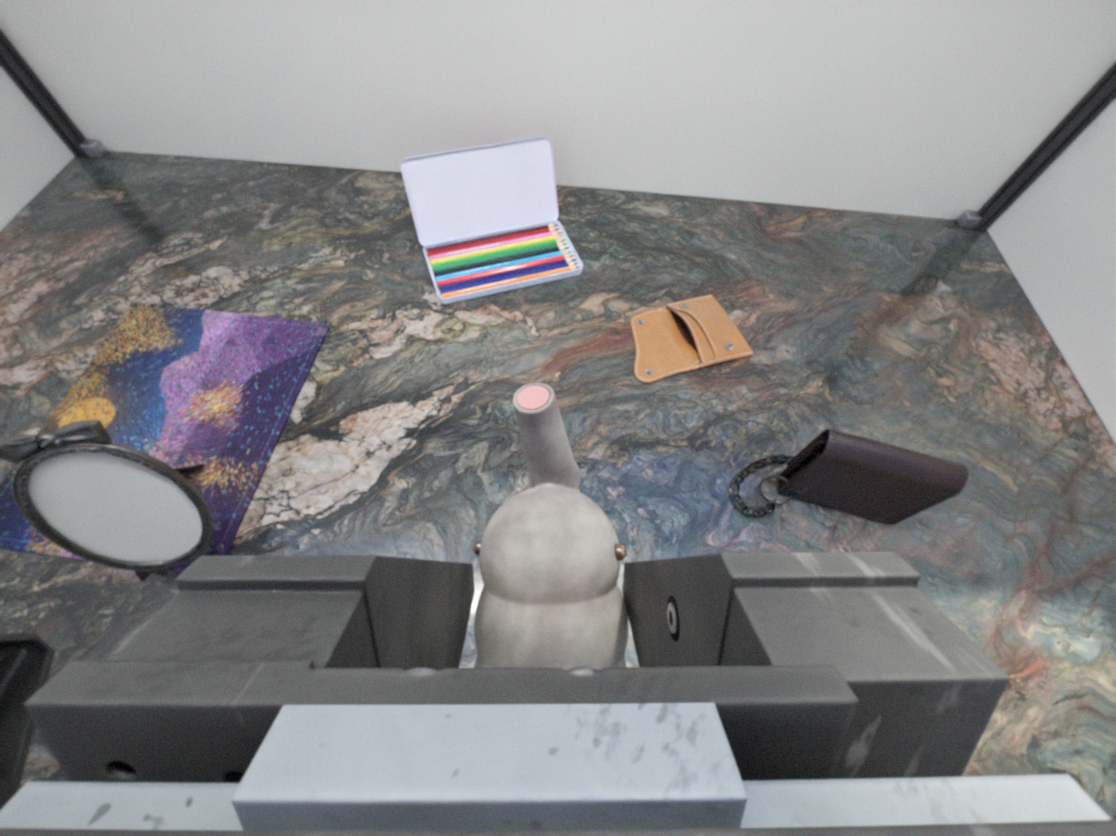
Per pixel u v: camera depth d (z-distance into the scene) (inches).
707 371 20.61
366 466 17.70
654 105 22.89
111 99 24.33
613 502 17.39
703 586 2.90
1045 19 18.95
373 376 19.75
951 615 15.85
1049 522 17.70
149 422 18.11
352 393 19.29
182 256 22.81
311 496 17.02
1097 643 15.57
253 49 21.96
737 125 23.40
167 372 19.29
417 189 22.17
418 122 24.36
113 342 19.93
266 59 22.29
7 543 15.62
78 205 24.38
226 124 25.10
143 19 21.18
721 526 17.10
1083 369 21.02
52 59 22.84
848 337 21.96
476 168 22.49
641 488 17.72
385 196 25.71
